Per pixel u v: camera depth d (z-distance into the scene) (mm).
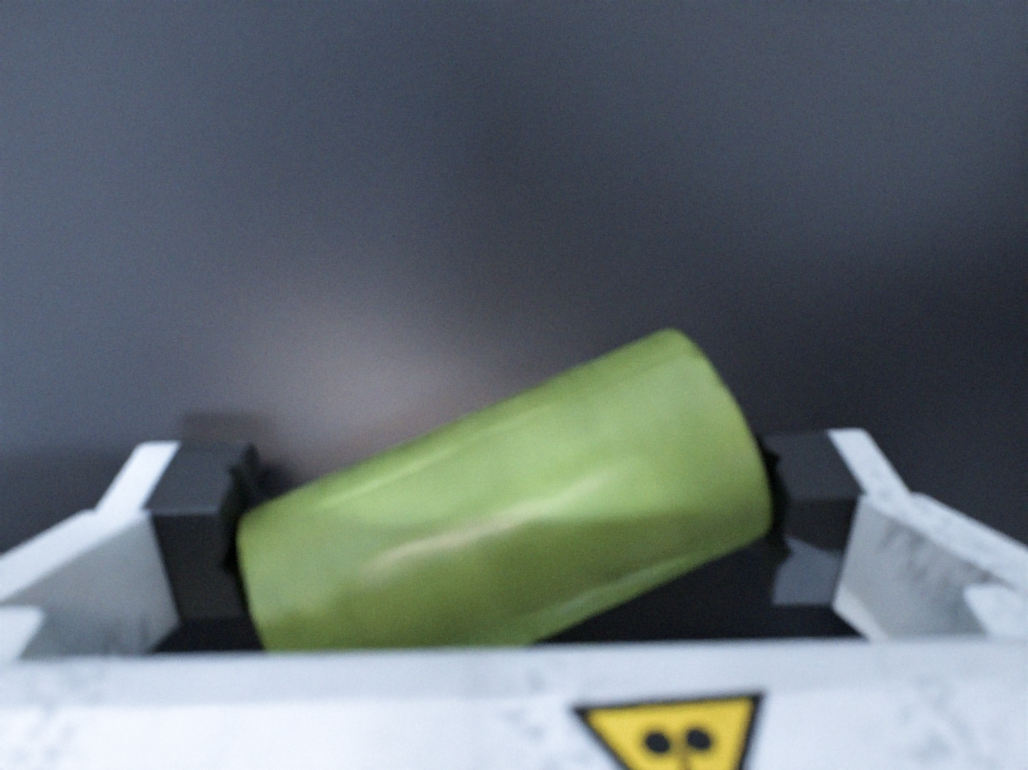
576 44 140
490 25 140
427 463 103
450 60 138
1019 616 83
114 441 128
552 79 139
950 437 133
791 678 66
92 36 137
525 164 136
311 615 96
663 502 100
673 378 104
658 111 139
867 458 109
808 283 136
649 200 136
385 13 139
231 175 134
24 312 130
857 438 113
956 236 138
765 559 113
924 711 63
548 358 132
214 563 104
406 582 97
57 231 132
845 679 66
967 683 66
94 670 68
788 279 136
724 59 140
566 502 99
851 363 134
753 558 129
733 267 135
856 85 141
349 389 130
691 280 135
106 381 129
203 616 109
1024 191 139
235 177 134
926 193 139
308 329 131
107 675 68
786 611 128
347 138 136
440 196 135
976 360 135
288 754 60
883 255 137
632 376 105
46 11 137
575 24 140
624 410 102
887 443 132
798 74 141
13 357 129
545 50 139
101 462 127
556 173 136
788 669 68
